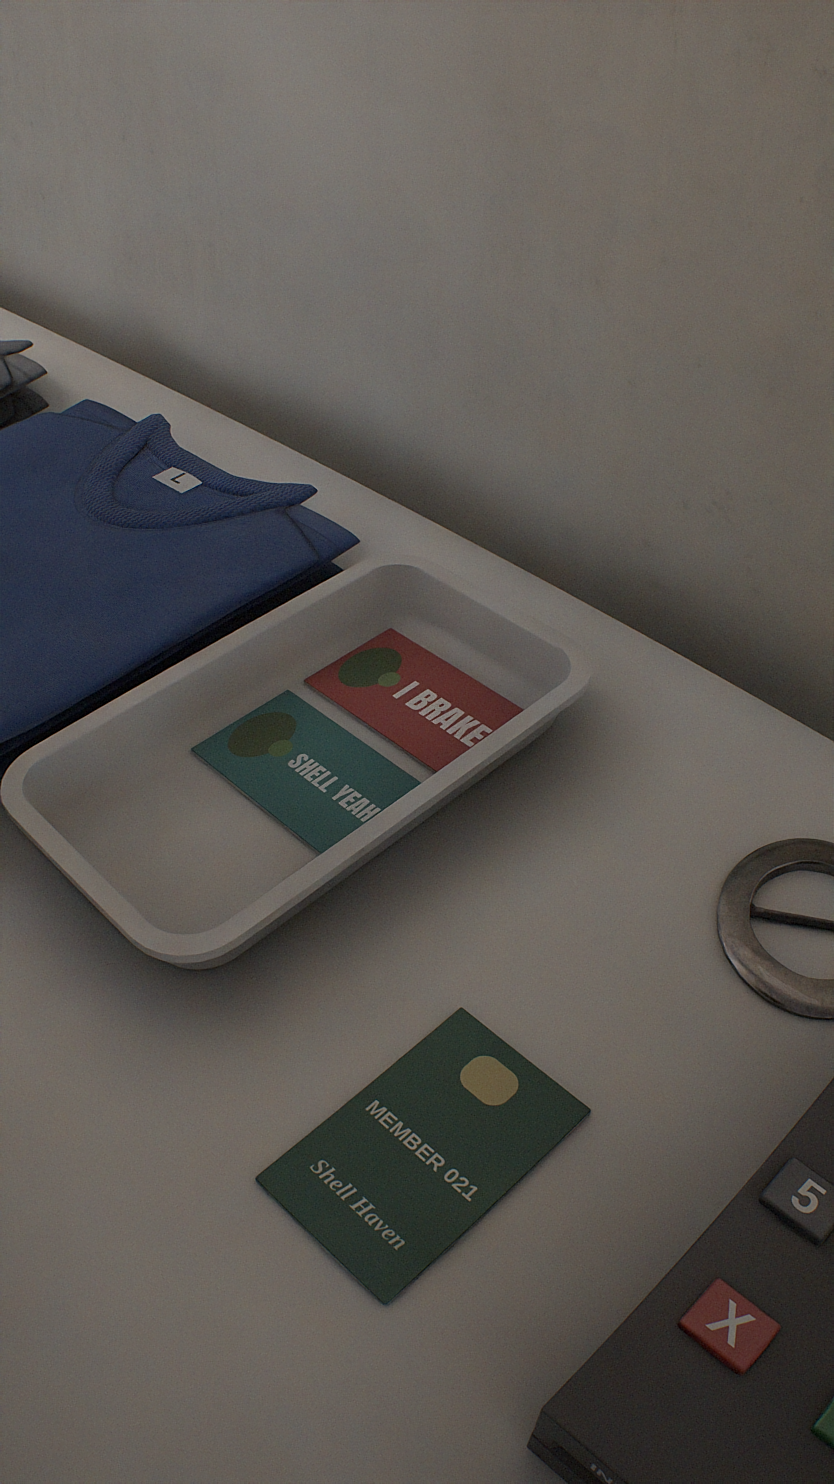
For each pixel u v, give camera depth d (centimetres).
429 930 38.9
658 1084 34.4
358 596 49.1
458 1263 30.4
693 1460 22.8
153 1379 27.9
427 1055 35.1
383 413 60.1
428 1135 33.1
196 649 47.8
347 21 47.2
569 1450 24.1
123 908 35.9
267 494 53.7
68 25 61.7
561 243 46.0
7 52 67.8
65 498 54.2
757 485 45.3
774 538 46.0
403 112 48.0
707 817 42.5
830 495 42.9
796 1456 22.7
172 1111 33.9
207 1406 27.4
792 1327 24.9
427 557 55.0
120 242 69.8
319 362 61.8
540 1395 27.6
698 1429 23.3
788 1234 26.7
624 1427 23.4
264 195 57.7
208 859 40.8
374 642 49.3
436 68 45.4
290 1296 29.7
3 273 83.7
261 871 40.4
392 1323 29.1
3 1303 29.3
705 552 49.2
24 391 67.6
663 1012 36.4
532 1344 28.6
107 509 53.3
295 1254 30.6
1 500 53.8
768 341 41.4
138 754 43.9
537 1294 29.7
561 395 50.5
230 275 63.4
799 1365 24.2
